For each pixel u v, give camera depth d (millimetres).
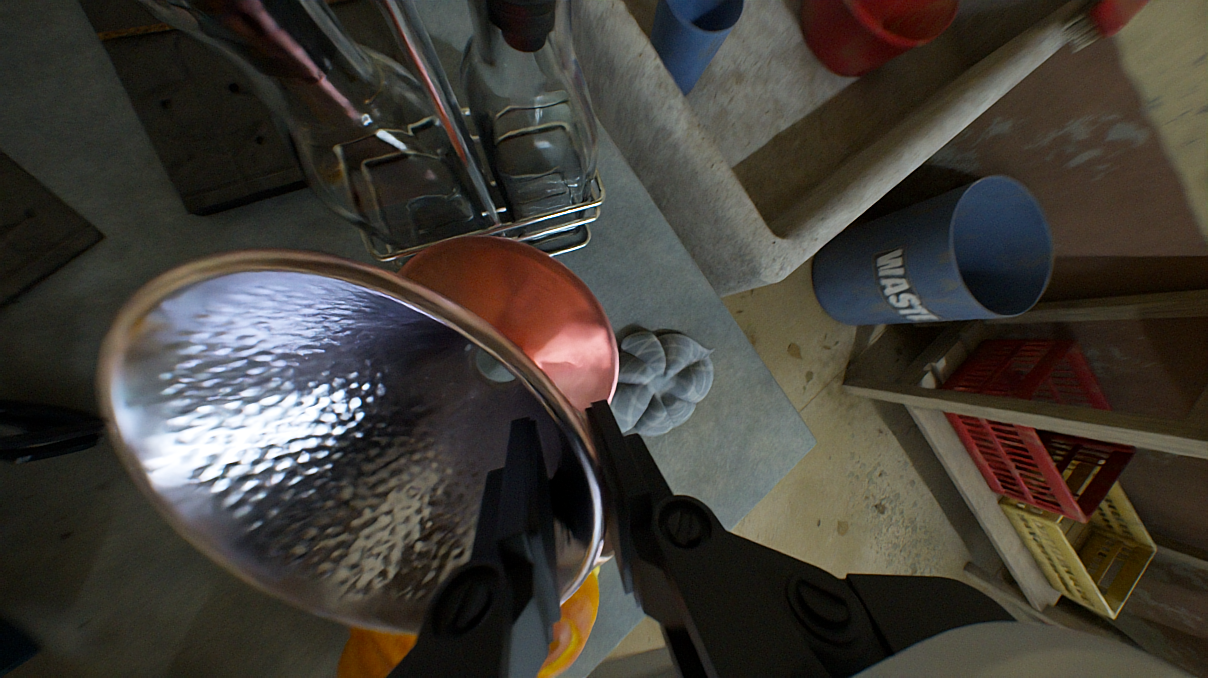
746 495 243
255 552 84
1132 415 623
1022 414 751
